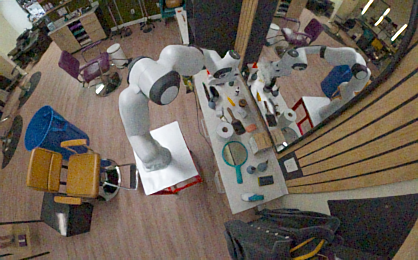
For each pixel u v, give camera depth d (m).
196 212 1.578
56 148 1.160
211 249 1.432
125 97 0.390
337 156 0.461
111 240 1.334
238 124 1.088
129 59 2.095
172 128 1.034
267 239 0.552
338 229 0.480
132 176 1.484
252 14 0.704
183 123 1.959
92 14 1.907
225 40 1.042
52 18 1.605
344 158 0.428
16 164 1.399
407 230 0.133
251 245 0.517
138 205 1.540
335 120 0.440
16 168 1.374
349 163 0.413
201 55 0.499
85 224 1.266
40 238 1.086
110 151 1.739
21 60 2.227
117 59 1.945
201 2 0.698
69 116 1.872
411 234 0.109
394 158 0.240
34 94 2.006
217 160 1.002
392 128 0.237
